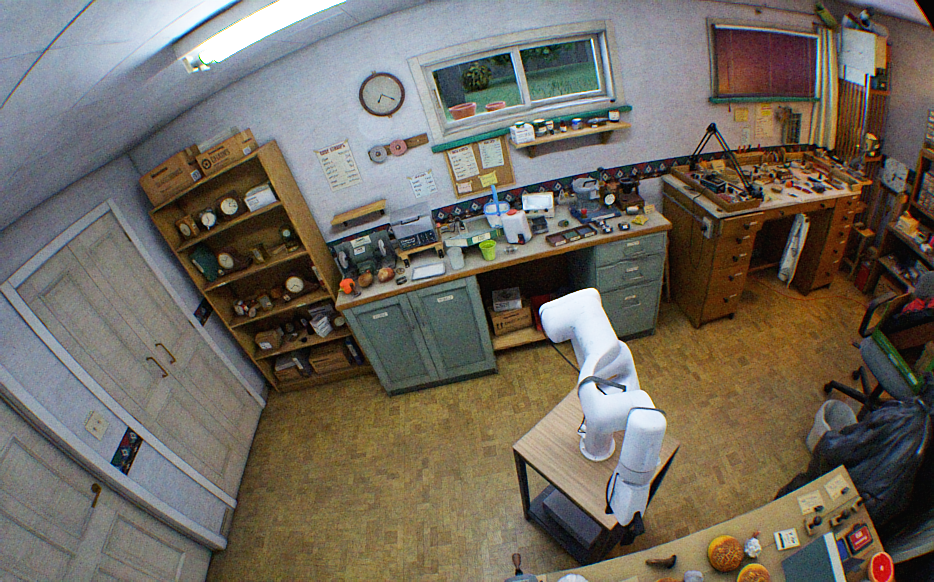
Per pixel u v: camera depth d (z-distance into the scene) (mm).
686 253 2067
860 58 812
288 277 2458
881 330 982
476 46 1642
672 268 2320
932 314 588
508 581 867
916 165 881
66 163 1041
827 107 1313
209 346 2595
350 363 2951
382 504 2103
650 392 1995
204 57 664
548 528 1567
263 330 3036
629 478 605
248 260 2391
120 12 339
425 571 1728
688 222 1933
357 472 2326
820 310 1749
